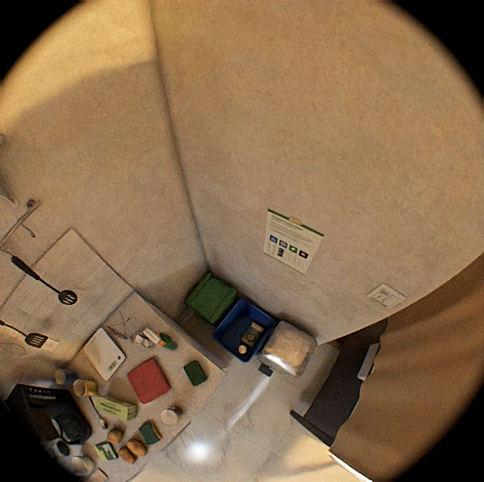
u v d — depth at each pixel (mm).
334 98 300
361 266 559
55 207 426
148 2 257
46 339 462
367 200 409
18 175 282
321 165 432
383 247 458
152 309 850
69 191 448
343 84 268
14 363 342
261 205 675
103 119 430
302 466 839
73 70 264
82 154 432
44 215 401
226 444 1016
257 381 1346
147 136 596
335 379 1126
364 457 276
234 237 957
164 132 646
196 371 661
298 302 1014
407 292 482
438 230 310
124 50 337
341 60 234
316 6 167
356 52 205
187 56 393
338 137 356
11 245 322
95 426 473
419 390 303
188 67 422
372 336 1288
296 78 314
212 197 831
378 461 217
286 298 1073
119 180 593
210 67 393
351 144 348
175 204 908
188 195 952
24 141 258
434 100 168
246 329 1619
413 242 380
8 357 317
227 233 973
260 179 593
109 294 765
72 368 627
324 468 789
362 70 225
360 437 367
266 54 303
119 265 767
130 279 865
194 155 703
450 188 240
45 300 474
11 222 306
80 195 488
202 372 659
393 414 342
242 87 398
